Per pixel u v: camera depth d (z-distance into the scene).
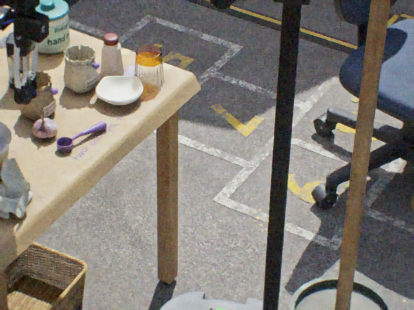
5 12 2.440
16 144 2.724
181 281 3.396
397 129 3.769
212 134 3.967
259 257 3.484
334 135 3.975
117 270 3.428
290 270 3.442
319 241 3.543
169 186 3.147
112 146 2.728
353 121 3.842
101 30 4.483
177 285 3.383
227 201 3.684
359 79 3.464
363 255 3.500
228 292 3.364
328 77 4.256
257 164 3.837
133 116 2.821
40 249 3.325
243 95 4.155
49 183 2.612
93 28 4.490
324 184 3.658
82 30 4.480
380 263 3.474
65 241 3.525
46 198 2.571
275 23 4.528
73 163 2.671
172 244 3.289
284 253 3.500
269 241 2.724
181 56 4.346
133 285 3.380
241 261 3.468
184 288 3.374
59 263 3.318
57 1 3.023
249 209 3.655
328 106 4.110
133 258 3.470
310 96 4.157
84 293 3.351
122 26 4.509
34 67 2.534
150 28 4.502
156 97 2.886
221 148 3.905
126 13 4.587
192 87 2.963
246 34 4.481
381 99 3.412
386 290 3.385
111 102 2.816
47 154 2.696
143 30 4.489
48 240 3.527
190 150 3.893
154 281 3.395
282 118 2.506
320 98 4.149
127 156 3.861
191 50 4.383
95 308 3.305
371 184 3.769
